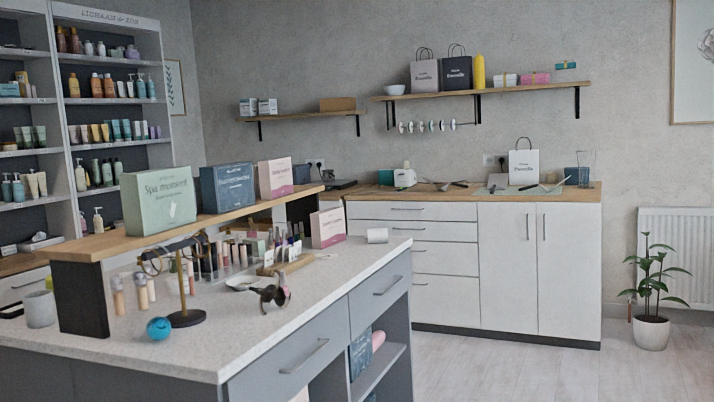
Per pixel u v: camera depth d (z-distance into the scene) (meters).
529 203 3.052
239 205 1.801
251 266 1.906
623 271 3.481
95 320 1.327
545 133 3.544
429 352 3.209
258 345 1.243
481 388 2.757
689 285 3.255
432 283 3.367
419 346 3.300
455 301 3.323
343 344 1.645
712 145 3.177
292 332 1.392
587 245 2.961
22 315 1.547
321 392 1.761
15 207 2.919
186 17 4.499
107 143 3.455
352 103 3.965
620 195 3.419
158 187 1.479
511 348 3.193
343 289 1.642
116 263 3.338
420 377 2.912
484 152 3.725
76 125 3.389
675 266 3.268
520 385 2.763
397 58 3.873
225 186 1.740
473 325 3.300
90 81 3.622
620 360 2.962
